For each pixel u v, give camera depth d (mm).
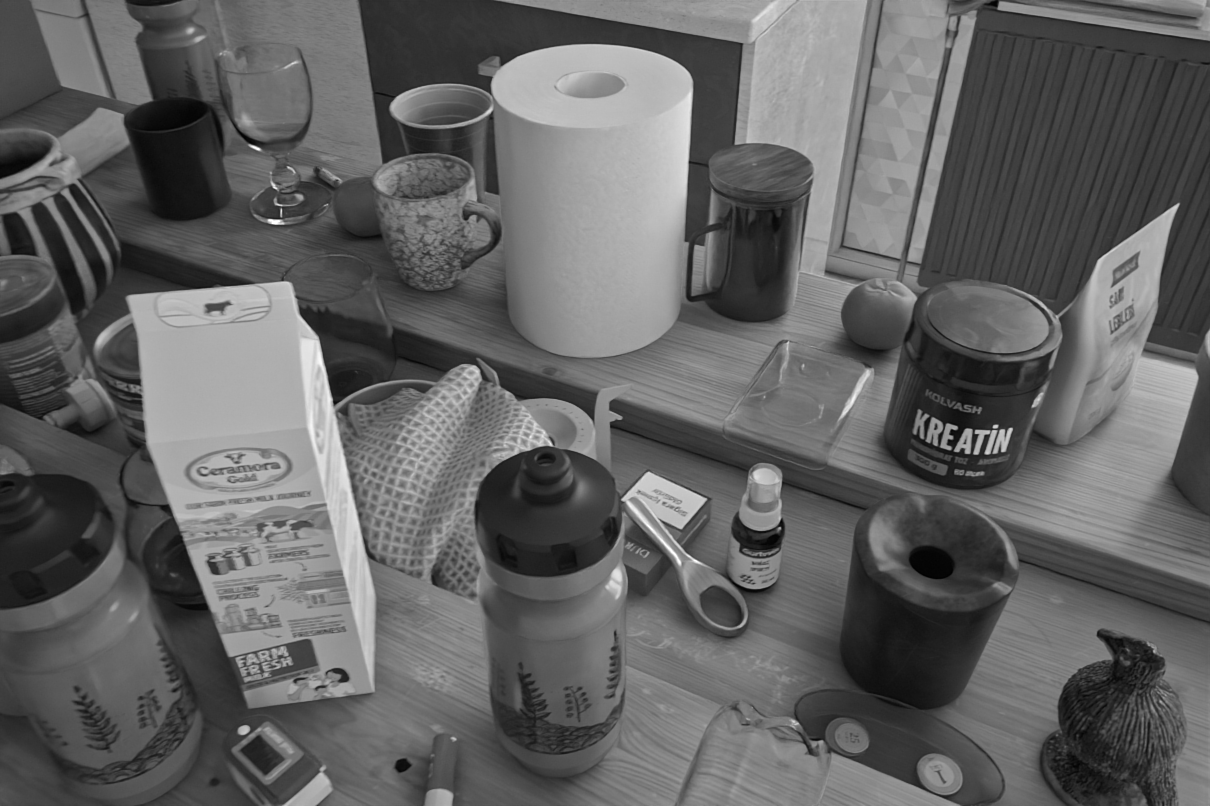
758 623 688
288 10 1665
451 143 953
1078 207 1971
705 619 675
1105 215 1950
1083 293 691
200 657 627
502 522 453
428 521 690
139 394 729
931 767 601
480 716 594
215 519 502
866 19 2124
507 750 577
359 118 1729
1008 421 691
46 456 768
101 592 463
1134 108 1826
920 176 2119
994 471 721
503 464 482
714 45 1363
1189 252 1924
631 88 785
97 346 748
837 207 2401
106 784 525
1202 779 598
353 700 603
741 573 697
